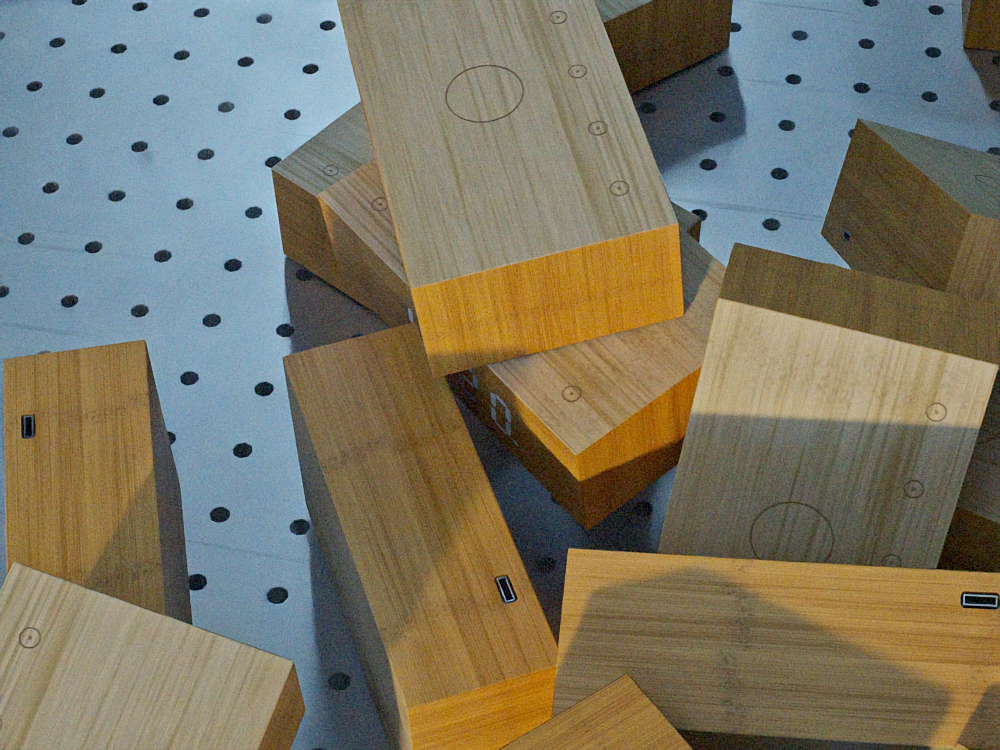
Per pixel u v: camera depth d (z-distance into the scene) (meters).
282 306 0.665
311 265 0.671
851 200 0.630
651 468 0.561
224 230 0.689
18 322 0.663
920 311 0.503
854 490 0.502
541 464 0.559
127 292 0.671
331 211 0.585
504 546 0.516
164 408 0.638
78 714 0.445
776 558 0.514
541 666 0.493
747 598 0.454
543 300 0.528
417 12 0.568
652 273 0.529
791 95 0.727
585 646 0.457
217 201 0.698
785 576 0.454
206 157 0.718
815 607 0.451
